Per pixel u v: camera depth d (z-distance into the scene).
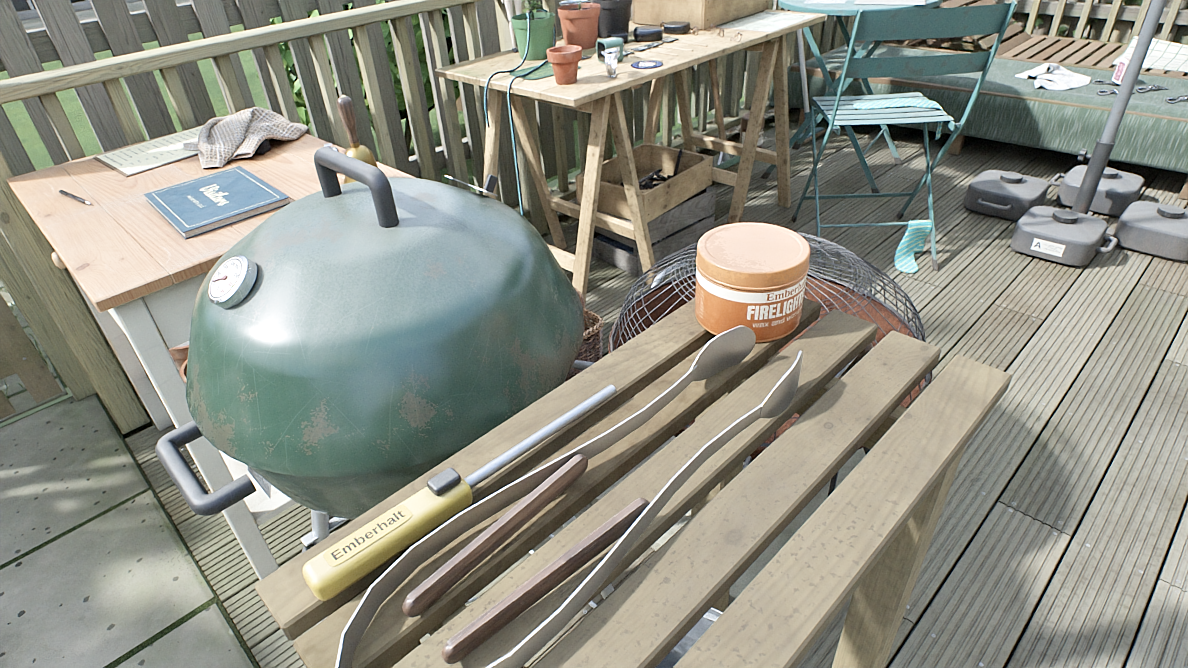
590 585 0.404
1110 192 2.411
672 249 2.389
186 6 1.851
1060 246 2.167
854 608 0.719
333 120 1.930
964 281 2.165
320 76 1.865
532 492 0.459
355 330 0.647
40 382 1.880
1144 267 2.158
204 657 1.266
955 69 1.902
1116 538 1.338
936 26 1.799
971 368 0.569
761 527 0.449
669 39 2.074
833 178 2.921
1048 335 1.900
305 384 0.645
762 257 0.599
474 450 0.530
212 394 0.695
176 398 1.104
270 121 1.536
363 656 0.393
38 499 1.644
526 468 0.526
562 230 2.682
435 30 2.046
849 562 0.422
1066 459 1.517
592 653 0.385
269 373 0.651
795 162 3.103
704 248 0.619
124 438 1.862
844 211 2.647
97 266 1.044
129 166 1.436
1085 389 1.704
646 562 0.433
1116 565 1.288
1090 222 2.213
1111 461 1.541
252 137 1.428
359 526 0.475
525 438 0.537
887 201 2.705
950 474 0.585
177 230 1.133
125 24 1.752
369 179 0.694
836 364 0.589
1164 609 1.209
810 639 0.384
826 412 0.537
